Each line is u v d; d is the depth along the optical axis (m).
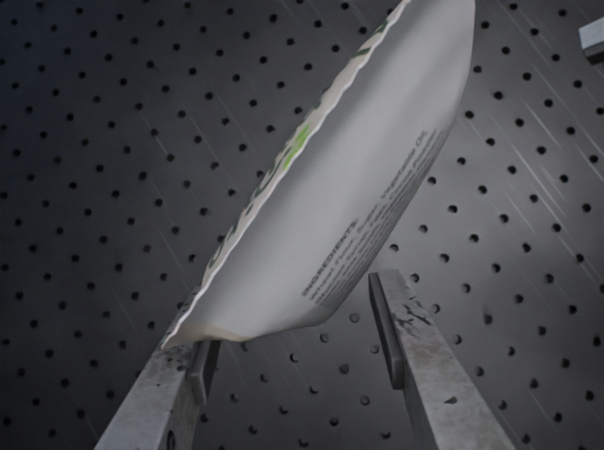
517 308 0.368
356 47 0.411
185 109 0.417
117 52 0.431
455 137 0.392
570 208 0.375
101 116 0.423
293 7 0.422
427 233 0.383
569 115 0.386
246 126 0.410
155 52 0.428
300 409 0.372
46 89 0.432
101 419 0.385
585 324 0.362
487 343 0.366
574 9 0.398
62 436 0.386
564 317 0.364
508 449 0.065
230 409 0.377
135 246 0.403
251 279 0.082
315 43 0.415
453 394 0.076
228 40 0.423
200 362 0.093
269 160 0.403
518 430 0.356
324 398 0.372
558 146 0.383
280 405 0.374
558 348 0.361
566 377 0.358
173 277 0.396
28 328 0.401
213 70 0.420
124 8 0.437
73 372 0.393
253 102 0.418
